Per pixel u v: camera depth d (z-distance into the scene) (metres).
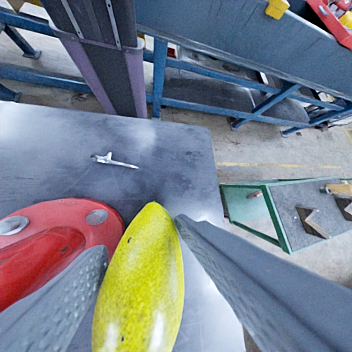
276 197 0.633
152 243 0.059
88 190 0.097
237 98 1.286
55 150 0.100
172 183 0.119
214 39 0.639
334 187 0.741
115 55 0.311
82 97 1.150
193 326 0.088
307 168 1.787
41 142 0.099
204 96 1.145
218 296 0.099
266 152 1.643
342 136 2.470
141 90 0.438
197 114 1.508
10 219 0.073
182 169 0.127
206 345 0.087
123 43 0.288
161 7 0.518
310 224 0.598
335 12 0.831
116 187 0.104
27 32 1.210
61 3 0.218
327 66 0.807
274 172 1.561
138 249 0.056
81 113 0.116
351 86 0.987
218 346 0.089
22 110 0.103
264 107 1.163
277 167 1.608
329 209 0.720
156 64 0.717
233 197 1.038
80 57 0.307
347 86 0.986
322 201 0.726
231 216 0.975
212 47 0.677
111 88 0.413
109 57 0.314
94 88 0.407
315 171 1.819
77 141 0.107
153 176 0.116
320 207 0.704
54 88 1.102
